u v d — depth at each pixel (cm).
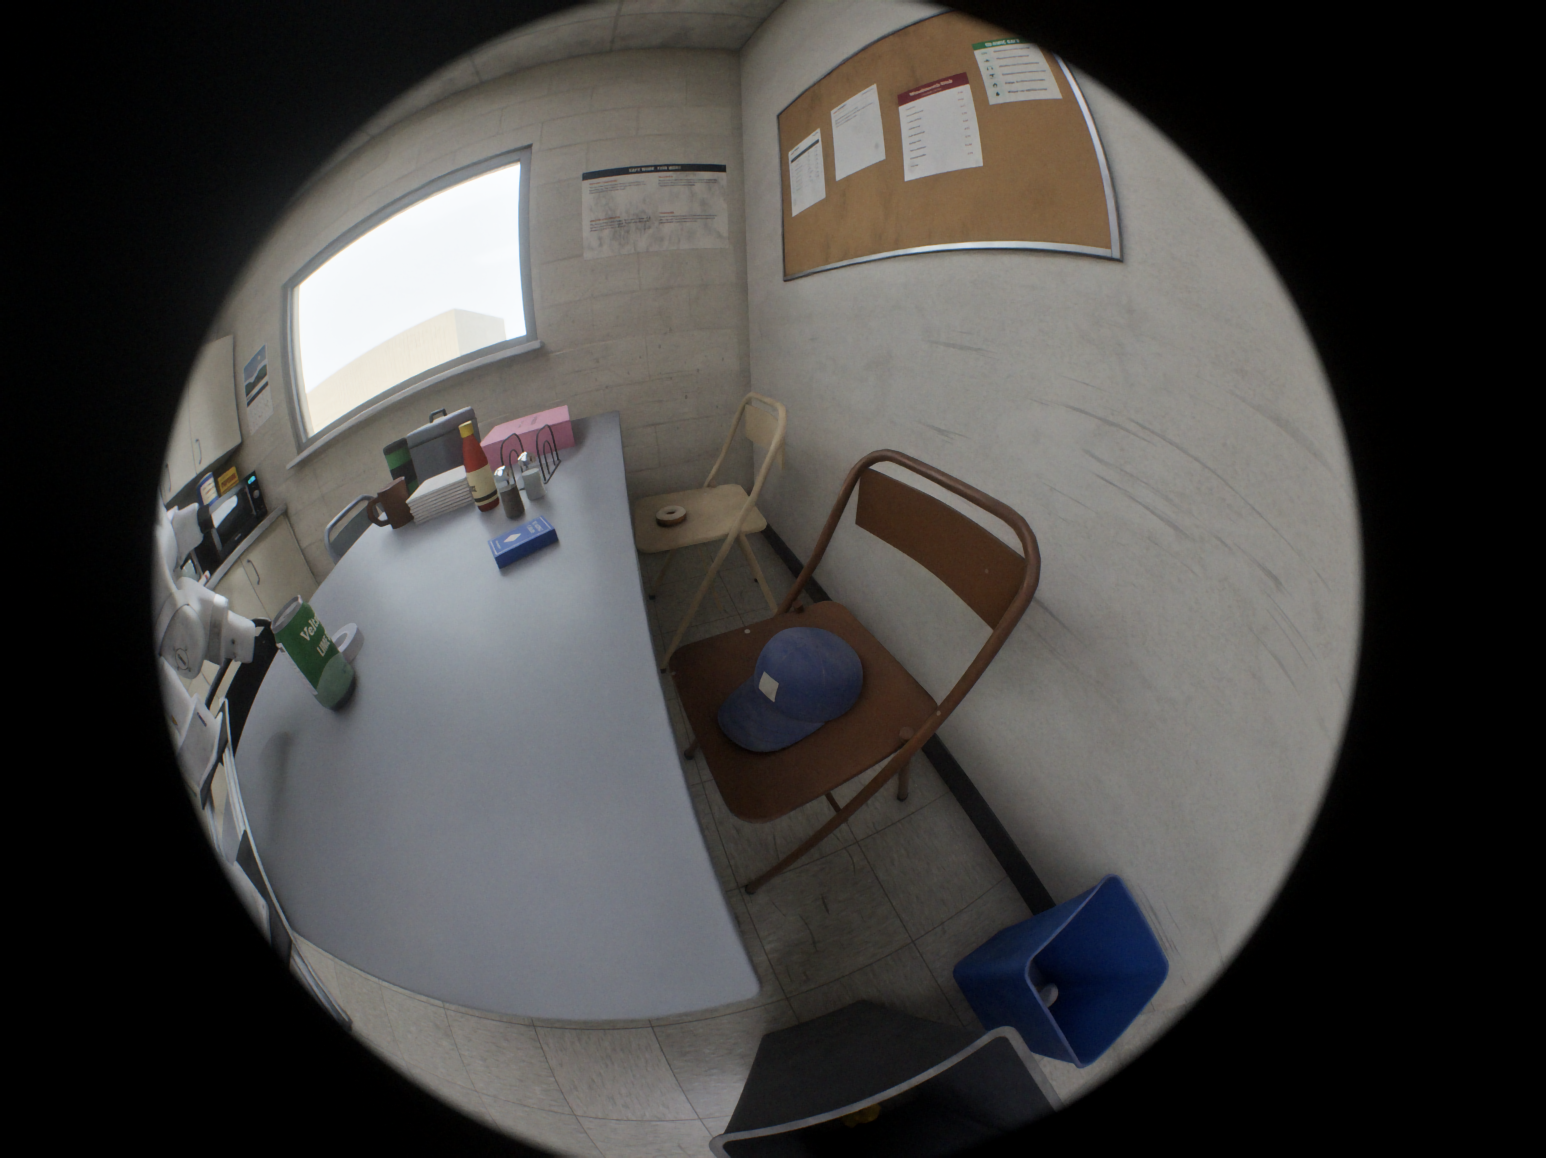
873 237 58.0
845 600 124.5
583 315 114.4
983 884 60.4
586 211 86.0
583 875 15.7
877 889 65.1
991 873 62.2
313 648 18.1
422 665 27.8
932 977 43.9
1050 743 52.3
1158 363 21.4
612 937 12.9
